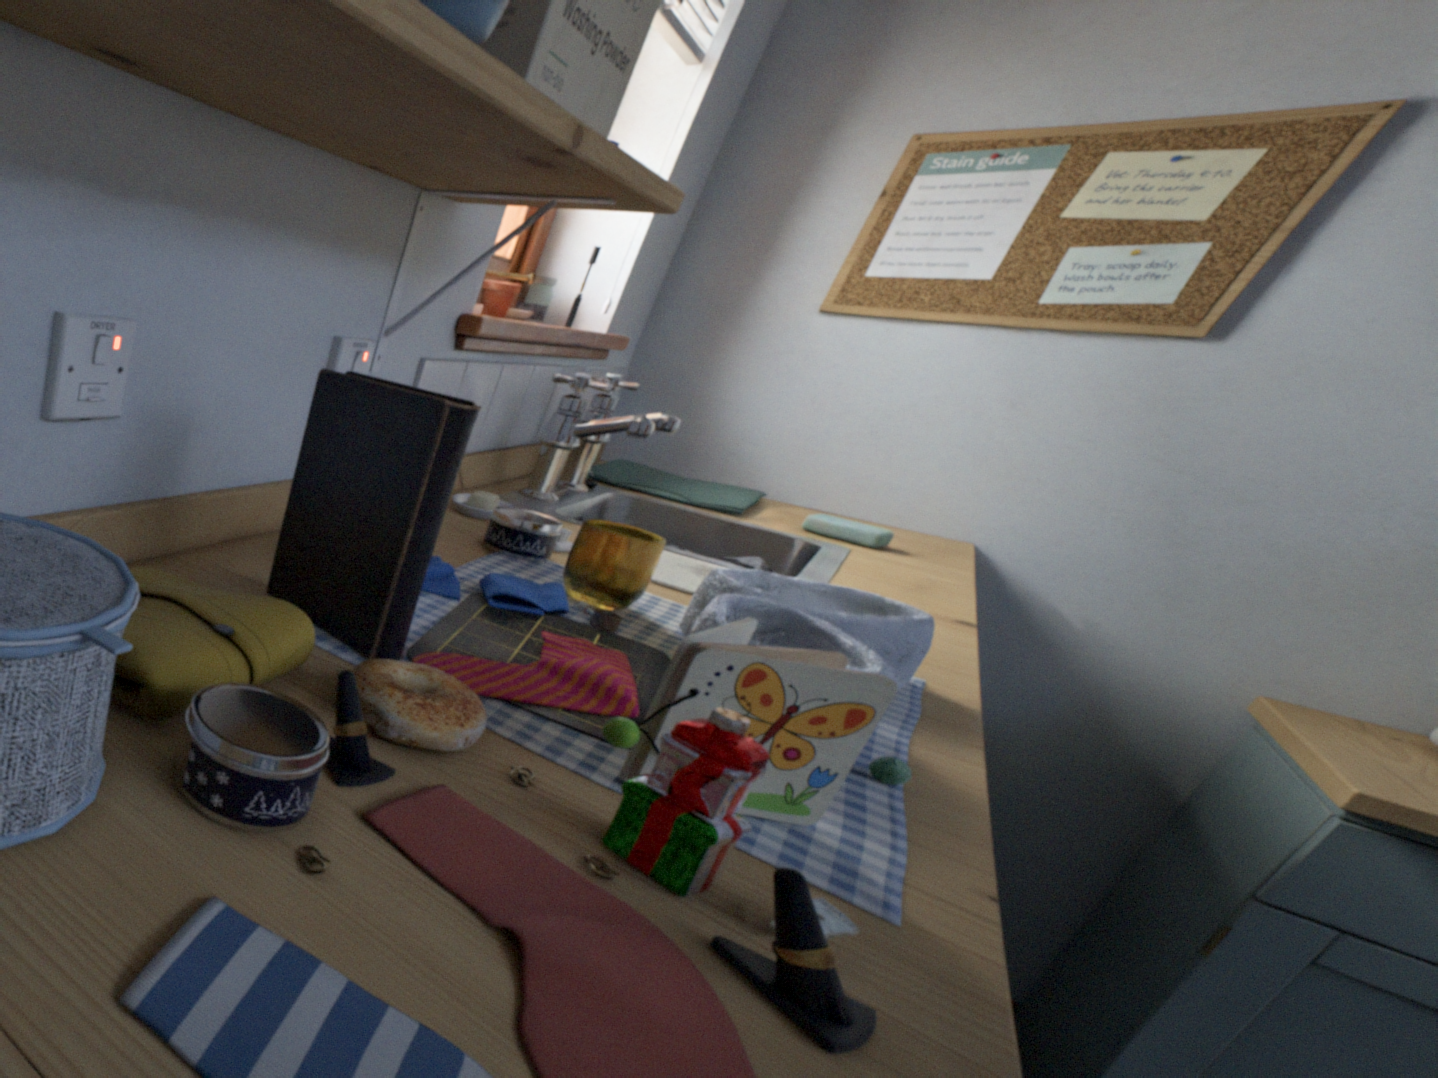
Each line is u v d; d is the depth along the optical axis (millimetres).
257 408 916
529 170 770
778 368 1757
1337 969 1207
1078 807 1597
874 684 514
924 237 1595
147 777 483
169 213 711
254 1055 319
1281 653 1449
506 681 680
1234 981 1254
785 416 1760
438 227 1059
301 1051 324
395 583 656
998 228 1541
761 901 473
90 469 757
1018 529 1583
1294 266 1396
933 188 1582
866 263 1645
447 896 429
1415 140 1340
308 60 510
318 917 399
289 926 390
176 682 521
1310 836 1208
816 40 1670
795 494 1767
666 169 1619
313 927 392
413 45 461
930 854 552
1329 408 1395
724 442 1831
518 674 694
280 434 970
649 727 545
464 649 736
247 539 954
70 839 422
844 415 1703
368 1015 346
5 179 585
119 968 352
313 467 731
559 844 489
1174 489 1480
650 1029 366
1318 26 1372
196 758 456
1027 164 1515
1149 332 1463
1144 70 1453
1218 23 1415
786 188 1717
